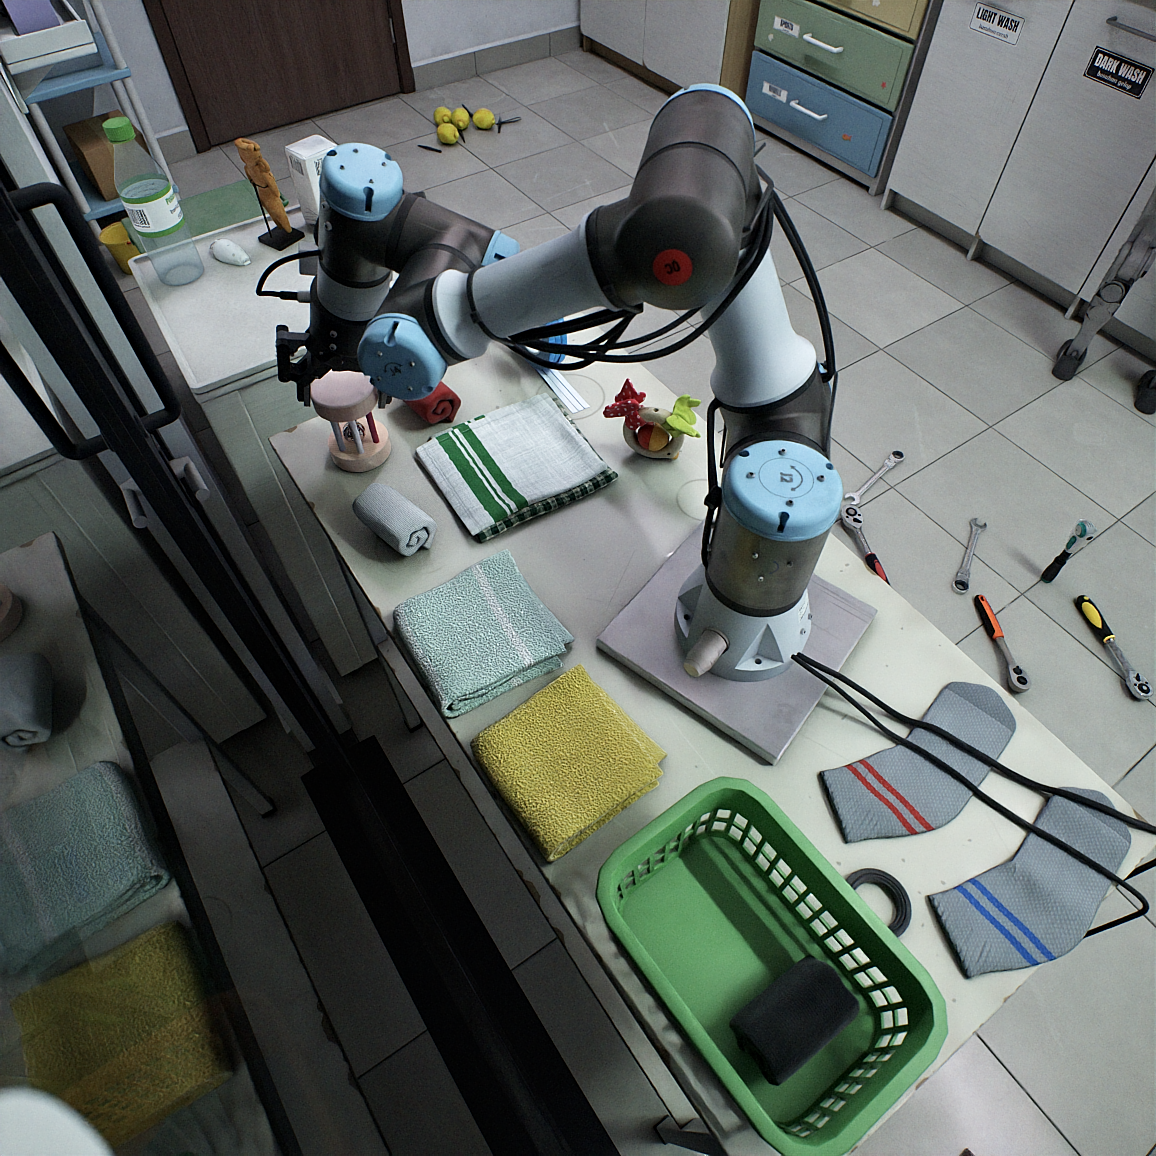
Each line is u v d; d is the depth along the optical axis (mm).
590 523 838
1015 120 2169
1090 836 628
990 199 2349
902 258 2528
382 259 612
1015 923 592
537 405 927
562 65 3461
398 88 3263
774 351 600
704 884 613
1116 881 609
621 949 588
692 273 448
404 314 533
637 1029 936
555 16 3426
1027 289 2432
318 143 1081
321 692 1399
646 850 564
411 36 3142
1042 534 1834
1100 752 1505
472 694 696
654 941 588
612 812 647
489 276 510
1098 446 2012
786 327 598
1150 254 1862
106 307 738
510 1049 1207
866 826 639
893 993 569
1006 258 2462
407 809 1442
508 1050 1196
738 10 2781
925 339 2273
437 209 603
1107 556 1795
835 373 674
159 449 792
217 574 860
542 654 716
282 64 2944
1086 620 1689
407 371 543
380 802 1446
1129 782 1468
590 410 943
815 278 582
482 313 517
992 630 1649
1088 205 2114
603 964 583
